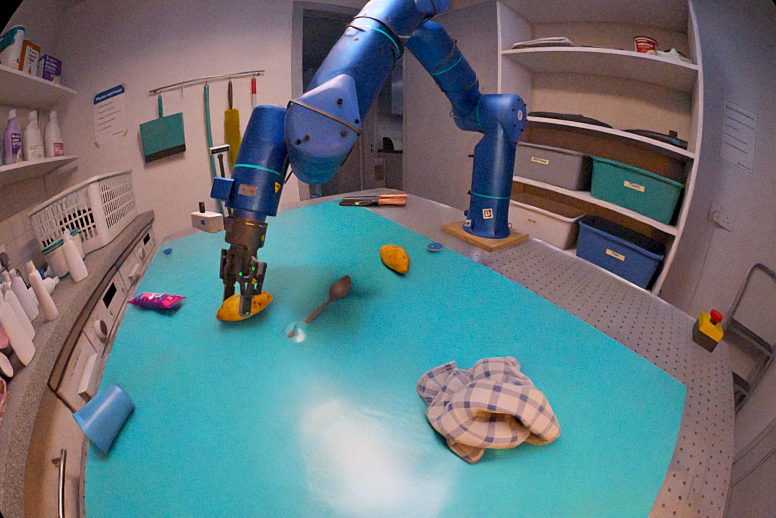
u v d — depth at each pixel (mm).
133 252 735
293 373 339
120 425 183
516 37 864
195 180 1109
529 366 345
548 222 1047
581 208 1122
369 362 364
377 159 3266
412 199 1203
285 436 252
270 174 373
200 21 673
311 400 302
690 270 705
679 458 147
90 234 527
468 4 1094
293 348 382
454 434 233
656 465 157
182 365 321
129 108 677
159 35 570
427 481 213
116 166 761
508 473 211
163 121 805
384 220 921
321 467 223
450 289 532
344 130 284
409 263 632
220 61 883
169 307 413
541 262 644
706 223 588
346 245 728
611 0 391
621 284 539
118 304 532
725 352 258
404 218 944
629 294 497
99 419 150
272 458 224
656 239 820
